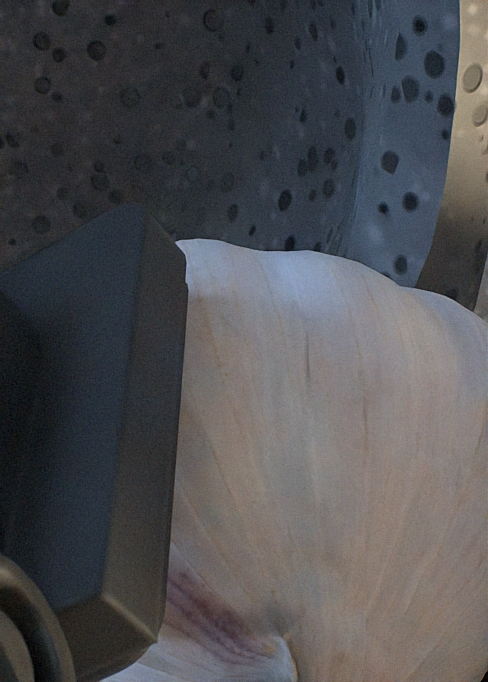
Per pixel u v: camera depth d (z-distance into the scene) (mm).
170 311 107
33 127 273
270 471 115
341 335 118
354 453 115
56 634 82
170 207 271
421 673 119
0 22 267
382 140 204
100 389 98
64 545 88
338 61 235
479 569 121
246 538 114
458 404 123
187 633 115
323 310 120
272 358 117
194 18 262
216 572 114
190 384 115
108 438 93
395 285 128
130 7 263
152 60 266
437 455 119
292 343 118
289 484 114
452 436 121
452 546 120
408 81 199
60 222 277
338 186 239
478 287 213
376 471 115
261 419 115
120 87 268
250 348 117
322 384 116
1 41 268
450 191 200
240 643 113
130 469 91
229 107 263
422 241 202
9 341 103
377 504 114
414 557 117
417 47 197
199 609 115
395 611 117
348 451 115
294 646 112
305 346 118
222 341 117
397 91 201
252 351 117
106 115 270
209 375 116
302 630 112
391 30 205
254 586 114
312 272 124
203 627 115
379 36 211
